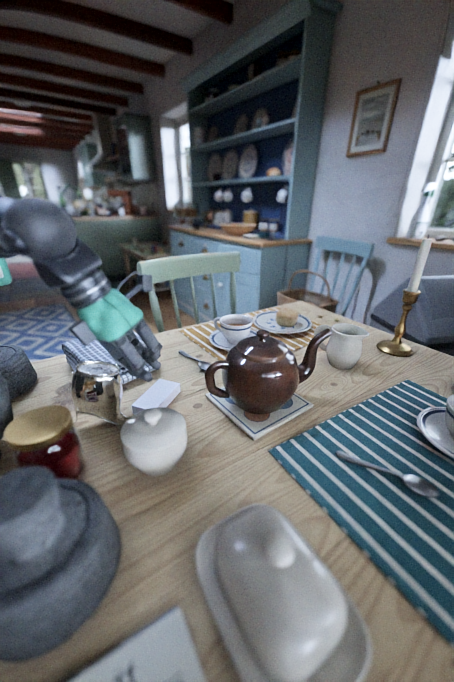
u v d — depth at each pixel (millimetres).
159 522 356
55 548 258
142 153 3804
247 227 2119
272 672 224
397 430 502
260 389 472
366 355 754
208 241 2399
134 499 383
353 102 1624
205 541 327
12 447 345
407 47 1366
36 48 2859
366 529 349
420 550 329
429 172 1567
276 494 392
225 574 267
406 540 339
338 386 625
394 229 1606
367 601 289
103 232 3909
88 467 427
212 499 384
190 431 498
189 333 857
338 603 241
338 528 352
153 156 3888
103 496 386
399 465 435
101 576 276
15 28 2470
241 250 2056
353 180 1729
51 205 329
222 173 2690
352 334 704
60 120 5363
